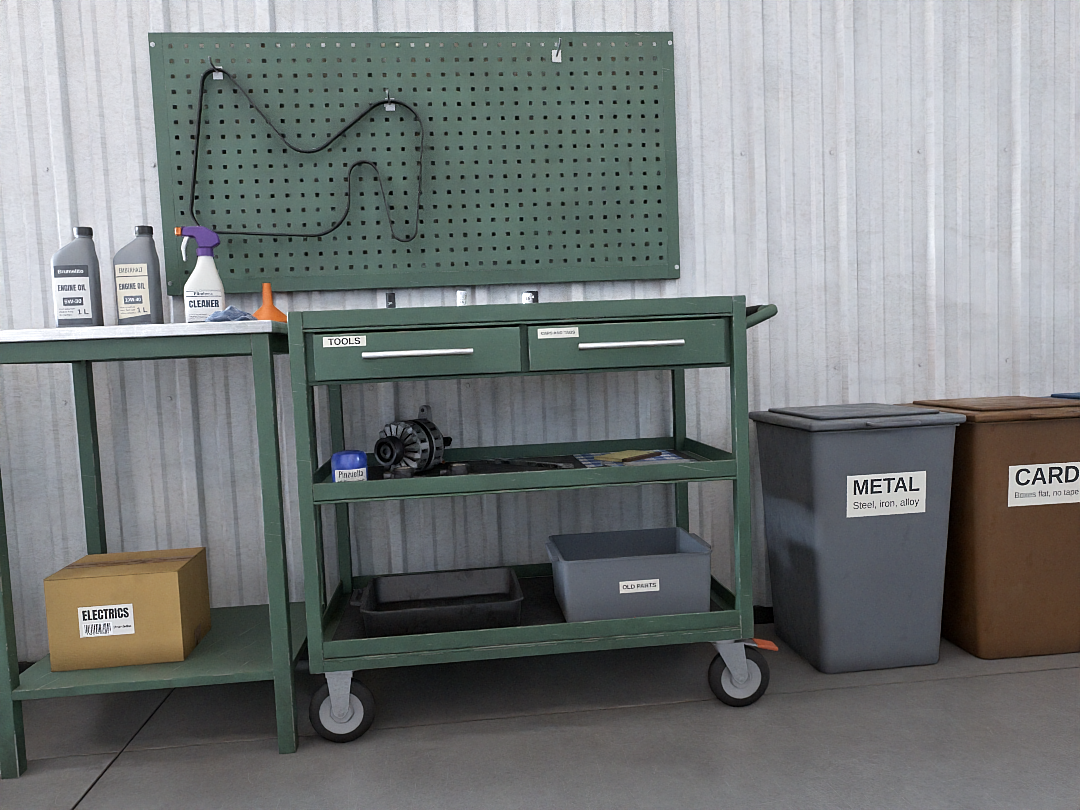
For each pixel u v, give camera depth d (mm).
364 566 2199
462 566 2227
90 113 2051
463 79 2108
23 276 2066
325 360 1612
